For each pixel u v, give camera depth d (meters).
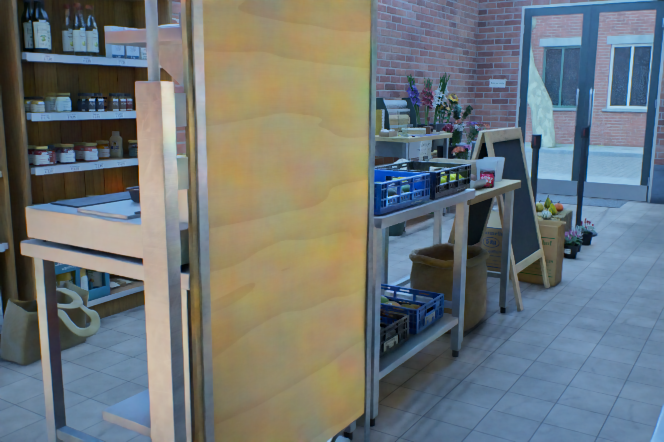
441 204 2.768
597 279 4.610
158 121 1.444
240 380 1.766
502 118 8.790
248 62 1.660
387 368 2.584
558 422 2.576
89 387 2.857
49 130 3.667
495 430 2.510
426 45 7.556
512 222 4.002
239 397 1.770
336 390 2.198
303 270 1.961
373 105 2.188
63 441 2.050
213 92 1.567
